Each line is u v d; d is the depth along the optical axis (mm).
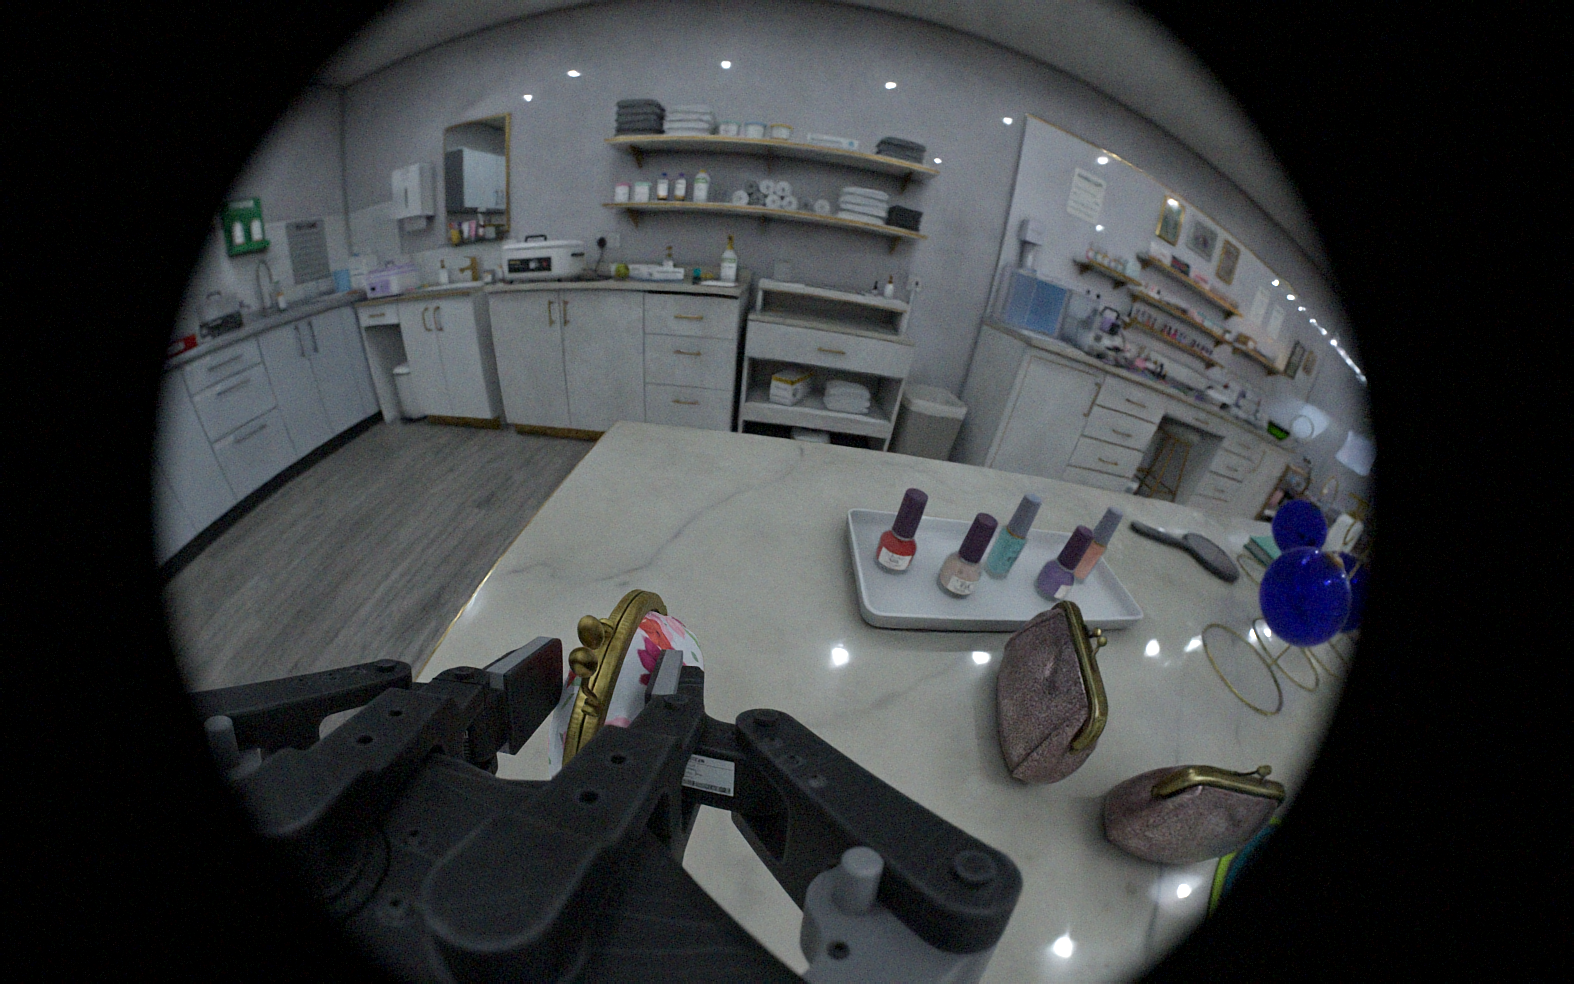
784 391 1978
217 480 904
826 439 2163
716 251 1919
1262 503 1895
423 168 1483
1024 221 1637
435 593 1087
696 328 1702
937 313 2018
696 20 1212
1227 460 1749
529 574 283
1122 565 370
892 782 185
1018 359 1653
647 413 1942
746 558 332
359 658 810
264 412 1147
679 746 55
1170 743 183
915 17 1128
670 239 1887
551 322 1670
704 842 152
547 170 1649
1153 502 533
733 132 1452
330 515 1263
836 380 2079
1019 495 483
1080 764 146
